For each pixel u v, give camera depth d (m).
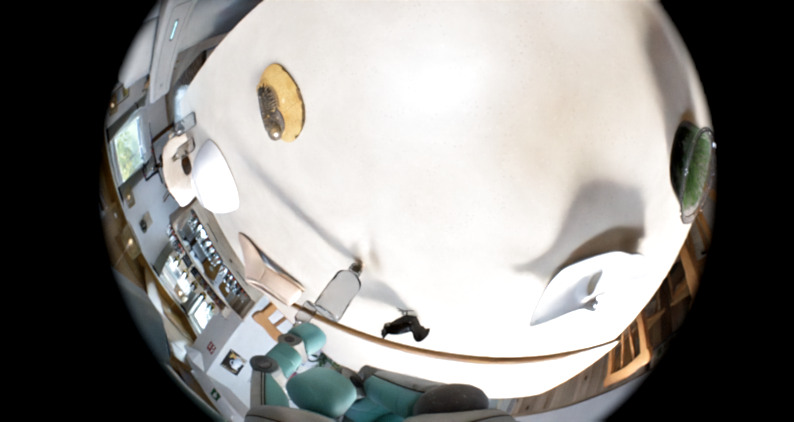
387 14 0.168
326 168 0.278
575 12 0.106
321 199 0.309
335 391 0.055
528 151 0.188
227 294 2.365
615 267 0.194
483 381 0.510
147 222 2.008
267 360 0.089
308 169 0.291
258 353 1.920
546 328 0.296
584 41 0.118
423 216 0.262
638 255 0.146
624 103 0.124
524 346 0.345
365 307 0.431
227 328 1.682
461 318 0.342
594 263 0.194
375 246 0.316
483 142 0.200
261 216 0.412
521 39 0.144
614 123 0.138
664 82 0.074
